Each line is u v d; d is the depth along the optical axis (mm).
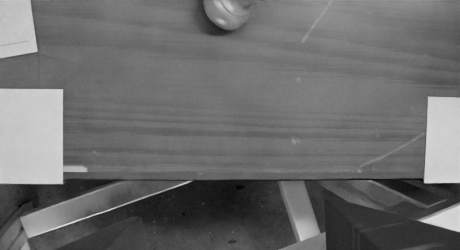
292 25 377
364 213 86
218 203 1133
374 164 391
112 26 361
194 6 367
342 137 387
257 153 380
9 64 354
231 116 376
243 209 1141
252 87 376
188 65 369
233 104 375
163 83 368
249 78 375
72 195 991
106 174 367
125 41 363
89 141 364
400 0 385
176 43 367
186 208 1125
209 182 1128
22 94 356
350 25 382
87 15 358
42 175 361
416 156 395
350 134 387
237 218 1141
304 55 379
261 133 379
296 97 380
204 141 374
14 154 358
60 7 356
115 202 968
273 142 381
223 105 374
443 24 391
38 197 1085
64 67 359
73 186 1093
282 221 1154
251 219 1145
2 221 946
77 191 1094
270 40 375
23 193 1080
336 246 94
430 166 397
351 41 383
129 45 363
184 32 367
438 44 392
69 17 357
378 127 390
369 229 78
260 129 379
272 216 1150
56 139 361
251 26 373
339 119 386
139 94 366
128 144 368
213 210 1133
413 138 394
